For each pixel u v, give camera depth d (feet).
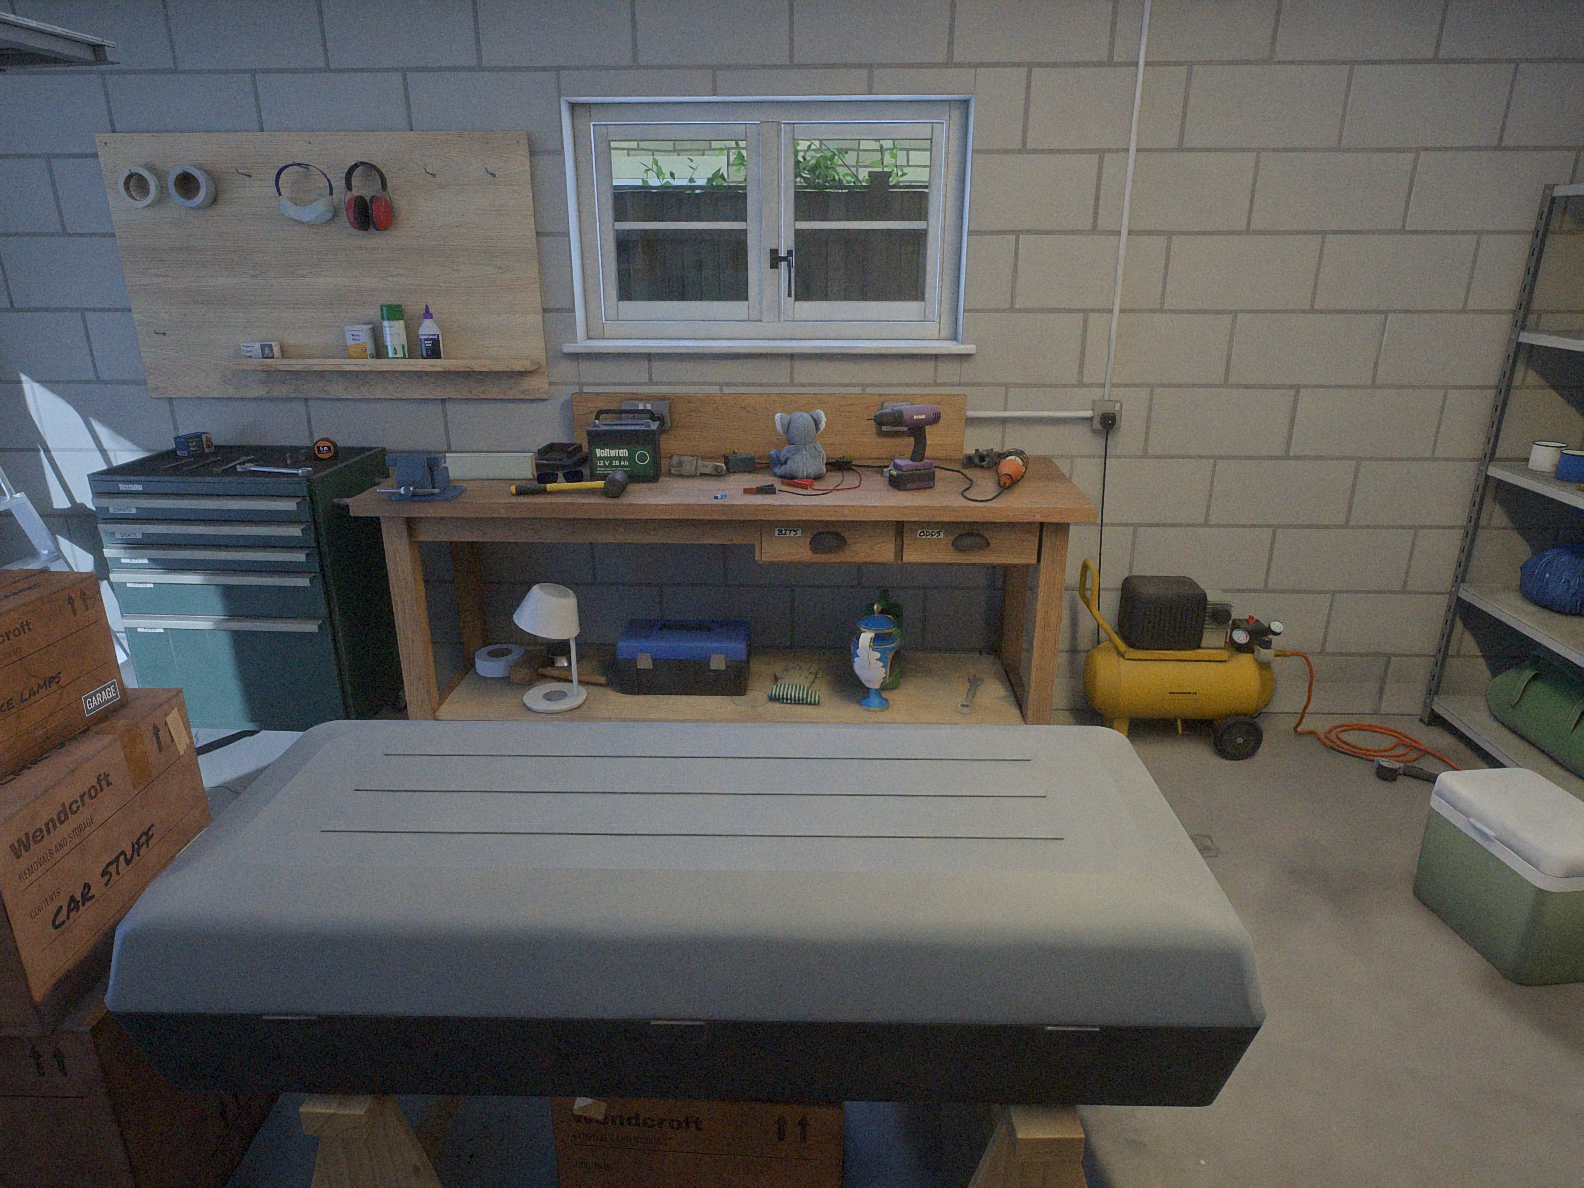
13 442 10.909
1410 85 9.248
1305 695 11.330
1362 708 11.357
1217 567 10.866
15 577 5.130
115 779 5.091
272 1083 4.472
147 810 5.329
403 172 9.768
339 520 9.669
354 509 8.869
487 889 4.266
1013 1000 4.150
